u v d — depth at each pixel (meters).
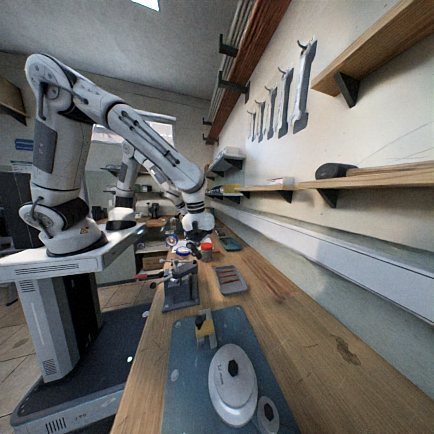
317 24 0.396
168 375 0.245
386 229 0.266
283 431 0.177
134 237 0.739
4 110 1.278
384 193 0.268
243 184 1.000
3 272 0.390
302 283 0.496
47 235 0.390
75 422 0.555
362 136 0.300
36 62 0.229
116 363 0.668
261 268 0.627
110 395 0.578
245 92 0.897
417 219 0.230
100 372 0.634
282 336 0.327
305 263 0.482
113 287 1.507
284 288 0.483
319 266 0.430
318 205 0.403
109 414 0.594
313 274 0.452
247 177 0.874
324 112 0.381
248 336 0.316
